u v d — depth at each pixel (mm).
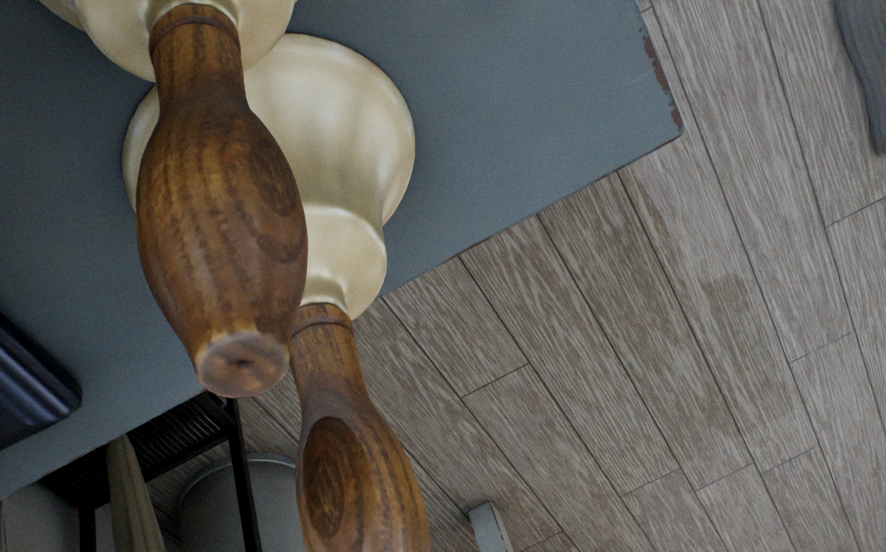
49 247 325
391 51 311
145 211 167
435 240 361
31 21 279
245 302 154
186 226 160
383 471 229
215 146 170
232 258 157
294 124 291
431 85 321
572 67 329
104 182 316
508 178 351
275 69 294
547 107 337
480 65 321
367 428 238
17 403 336
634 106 345
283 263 161
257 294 155
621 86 339
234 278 155
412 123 326
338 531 220
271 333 153
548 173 354
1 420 337
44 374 342
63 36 284
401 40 309
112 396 371
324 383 252
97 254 331
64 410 348
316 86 297
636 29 326
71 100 296
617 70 334
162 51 204
